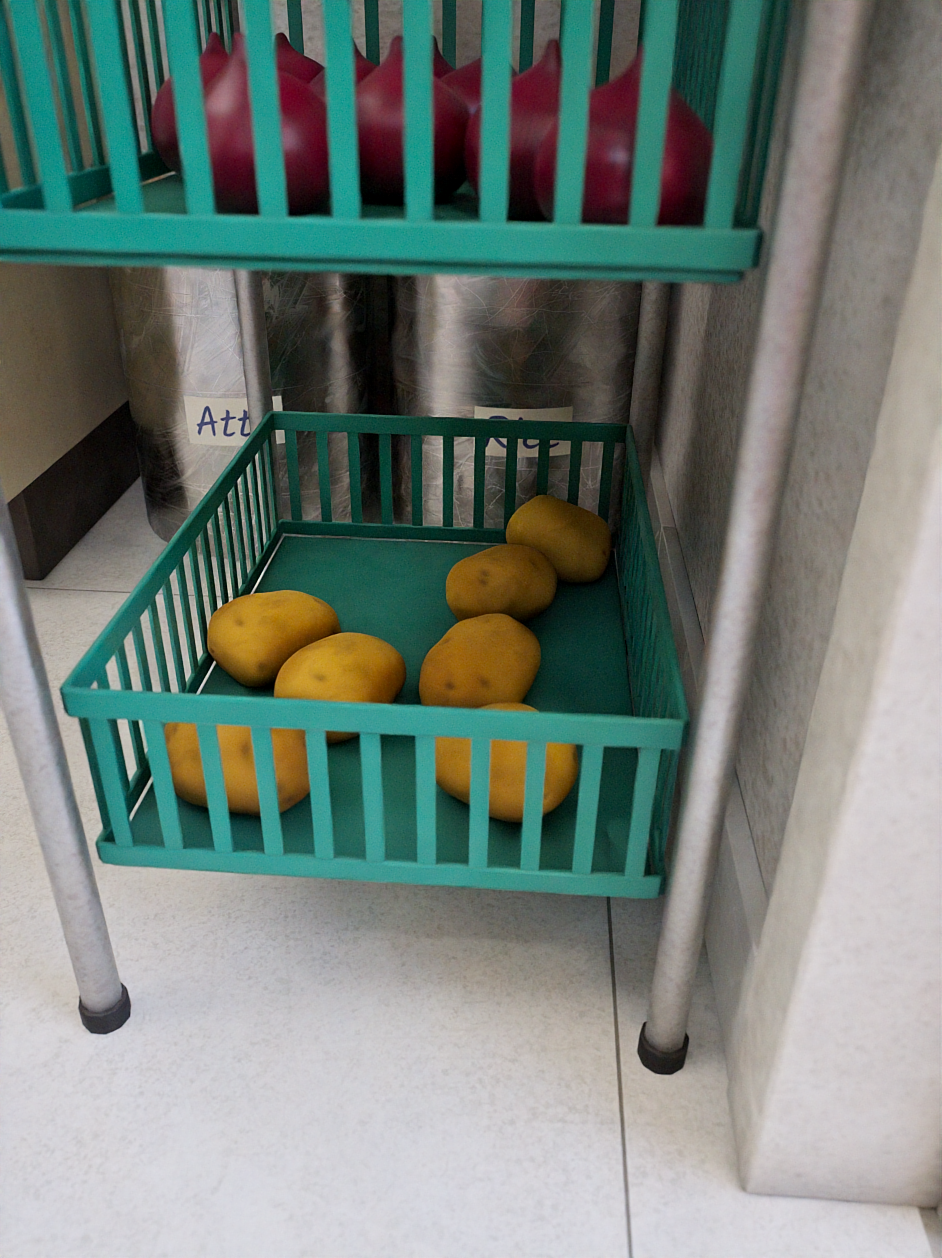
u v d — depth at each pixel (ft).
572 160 0.991
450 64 1.981
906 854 1.083
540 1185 1.425
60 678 2.515
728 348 2.065
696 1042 1.631
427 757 1.378
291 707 1.348
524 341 2.678
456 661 1.759
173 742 1.554
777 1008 1.274
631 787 1.697
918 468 0.894
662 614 1.566
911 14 1.096
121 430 3.460
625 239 1.021
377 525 2.496
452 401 2.810
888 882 1.105
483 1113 1.518
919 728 1.000
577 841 1.435
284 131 1.172
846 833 1.074
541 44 3.082
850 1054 1.251
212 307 2.691
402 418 2.351
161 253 1.076
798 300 0.985
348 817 1.622
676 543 2.590
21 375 2.773
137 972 1.736
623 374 2.866
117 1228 1.365
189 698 1.353
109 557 3.092
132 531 3.254
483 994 1.706
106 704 1.367
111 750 1.412
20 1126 1.490
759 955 1.379
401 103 1.287
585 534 2.251
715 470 2.145
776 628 1.558
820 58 0.885
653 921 1.852
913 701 0.985
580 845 1.438
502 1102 1.534
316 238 1.042
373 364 3.112
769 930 1.332
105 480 3.350
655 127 0.971
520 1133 1.491
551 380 2.740
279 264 1.070
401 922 1.841
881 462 0.989
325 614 1.944
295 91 1.192
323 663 1.728
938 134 1.004
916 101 1.069
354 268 1.067
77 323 3.093
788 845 1.260
